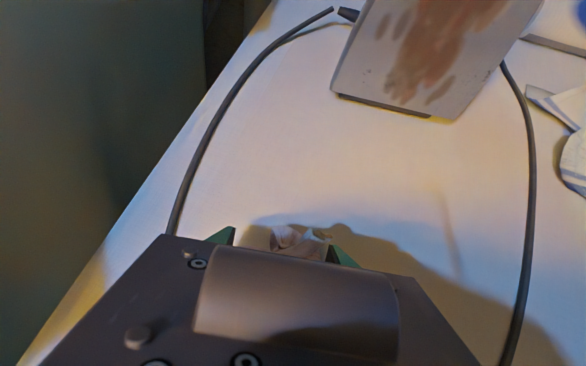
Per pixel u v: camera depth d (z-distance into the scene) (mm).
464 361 96
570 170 273
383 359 89
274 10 353
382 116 298
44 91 264
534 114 327
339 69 255
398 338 90
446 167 279
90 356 73
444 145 291
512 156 295
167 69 435
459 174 277
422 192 264
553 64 372
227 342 85
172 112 485
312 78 310
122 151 426
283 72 308
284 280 94
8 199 258
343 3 375
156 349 78
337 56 329
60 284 355
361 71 252
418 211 255
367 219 245
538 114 328
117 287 98
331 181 257
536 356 213
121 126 402
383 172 268
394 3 203
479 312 222
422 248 240
